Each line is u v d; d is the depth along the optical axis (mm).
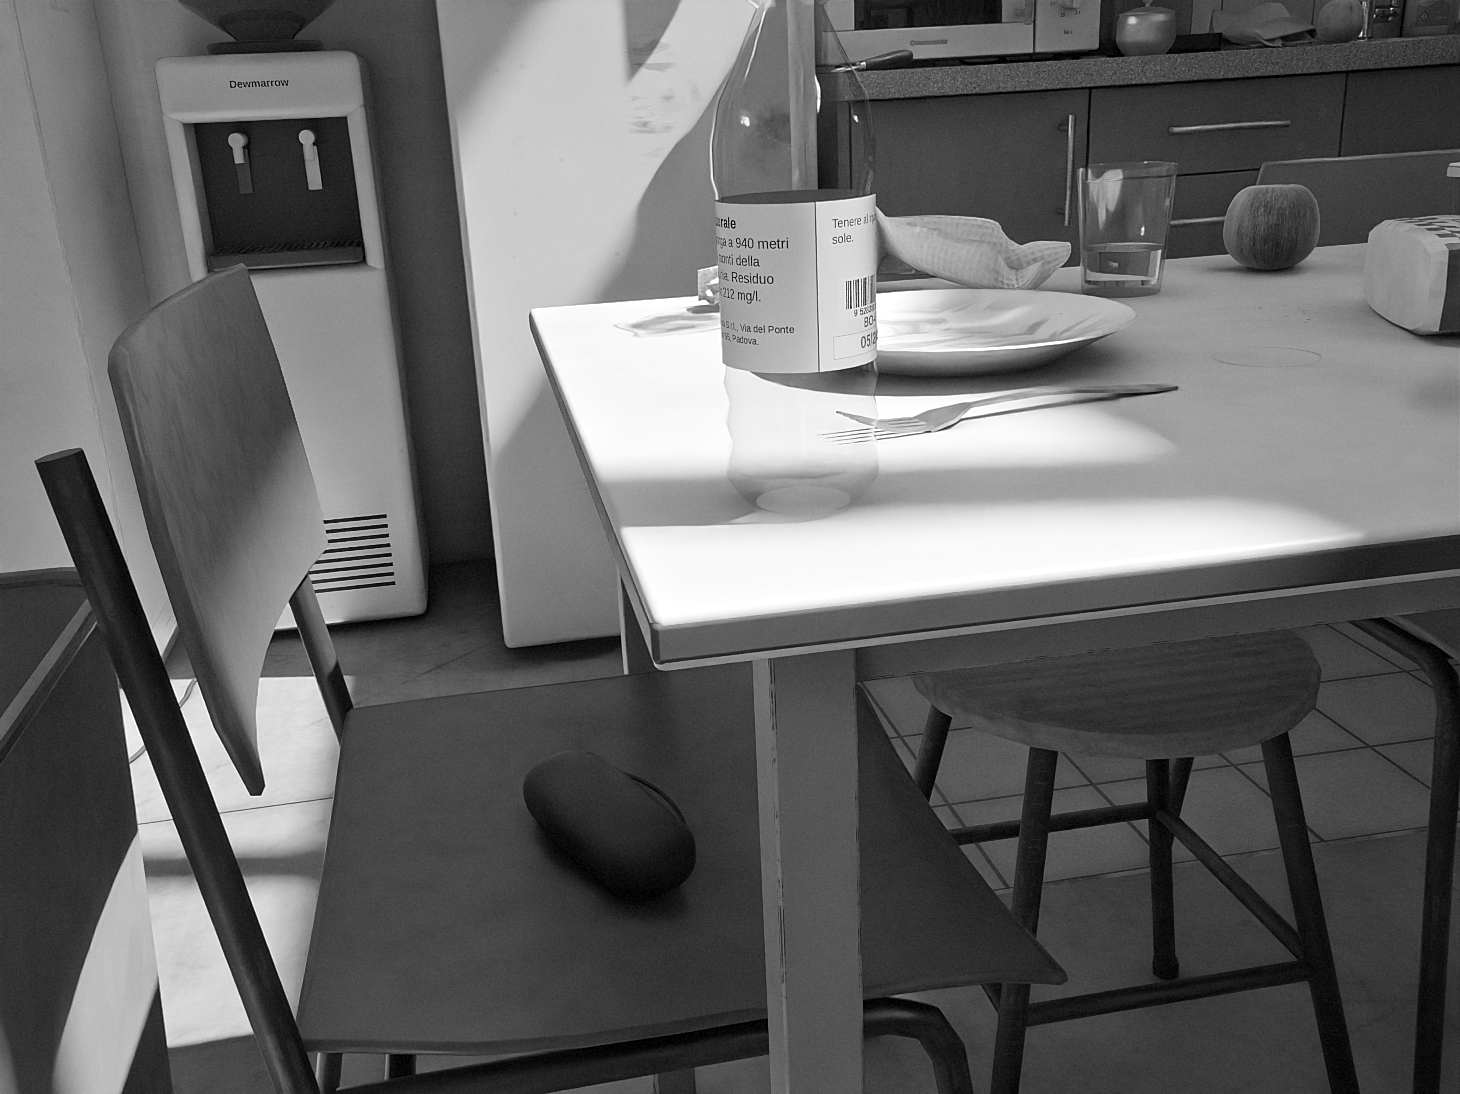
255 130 2277
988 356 740
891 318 904
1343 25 2236
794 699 527
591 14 1966
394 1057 710
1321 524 506
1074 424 664
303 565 933
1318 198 1347
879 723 1056
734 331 527
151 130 2452
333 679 1019
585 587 2226
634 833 804
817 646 467
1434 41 2200
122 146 2451
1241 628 565
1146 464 592
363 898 808
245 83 2155
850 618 465
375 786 937
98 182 2268
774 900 562
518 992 718
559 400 816
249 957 646
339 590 2426
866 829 870
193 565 660
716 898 801
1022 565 480
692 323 994
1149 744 957
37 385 2070
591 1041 679
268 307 2261
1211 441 623
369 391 2332
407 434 2418
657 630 453
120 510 2178
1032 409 698
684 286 2109
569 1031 683
